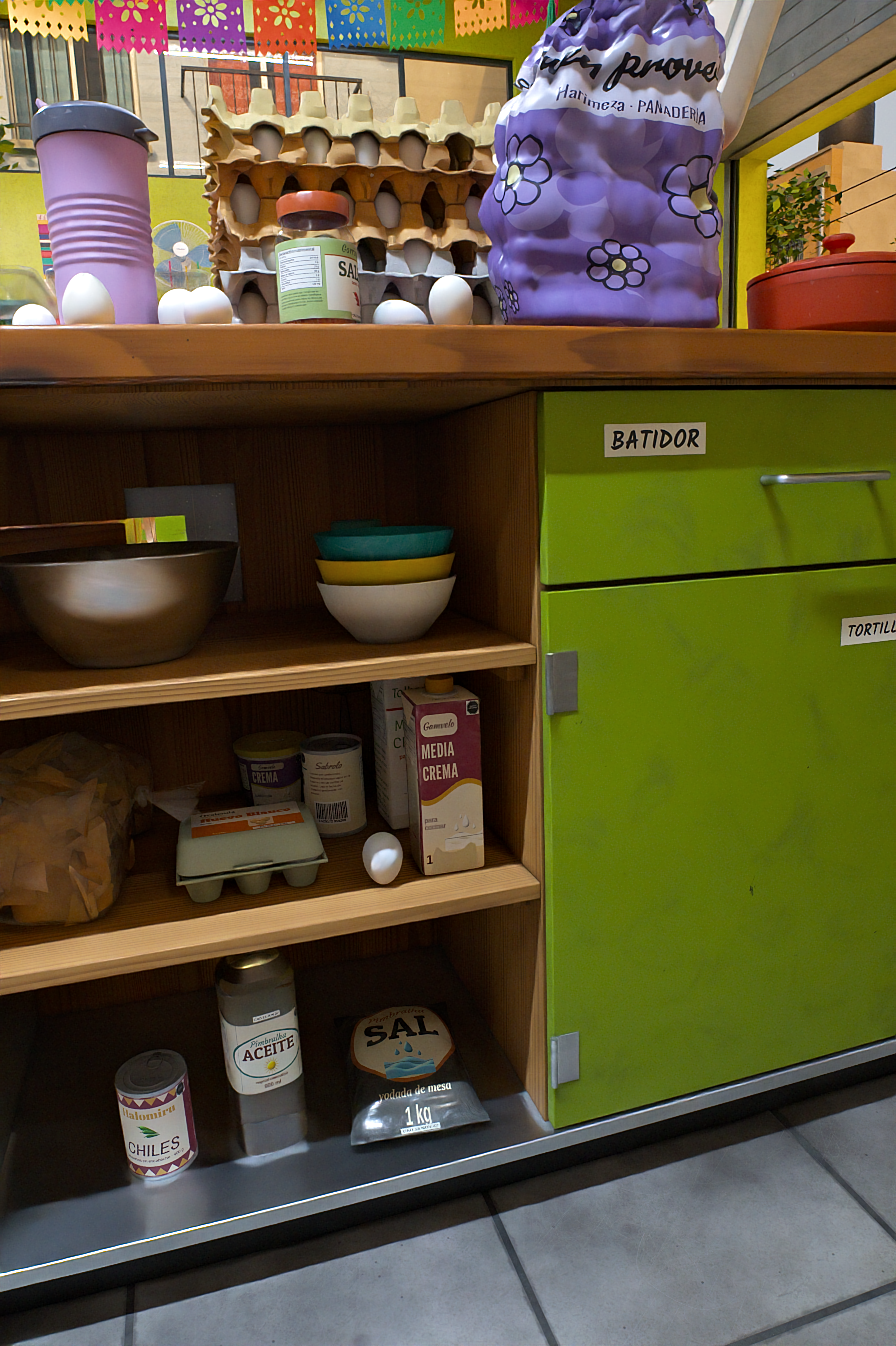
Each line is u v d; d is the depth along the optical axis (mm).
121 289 780
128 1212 873
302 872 914
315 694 1235
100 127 743
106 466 1098
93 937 836
